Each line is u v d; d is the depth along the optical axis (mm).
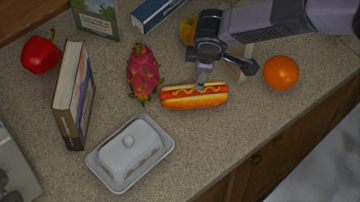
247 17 888
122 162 1158
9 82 1318
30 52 1274
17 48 1361
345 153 1231
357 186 1197
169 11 1392
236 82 1316
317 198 1185
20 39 1373
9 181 1048
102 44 1366
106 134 1256
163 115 1278
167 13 1391
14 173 1039
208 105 1262
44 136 1255
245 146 1242
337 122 1880
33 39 1295
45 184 1204
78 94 1132
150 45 1365
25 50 1284
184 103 1251
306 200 1183
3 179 980
